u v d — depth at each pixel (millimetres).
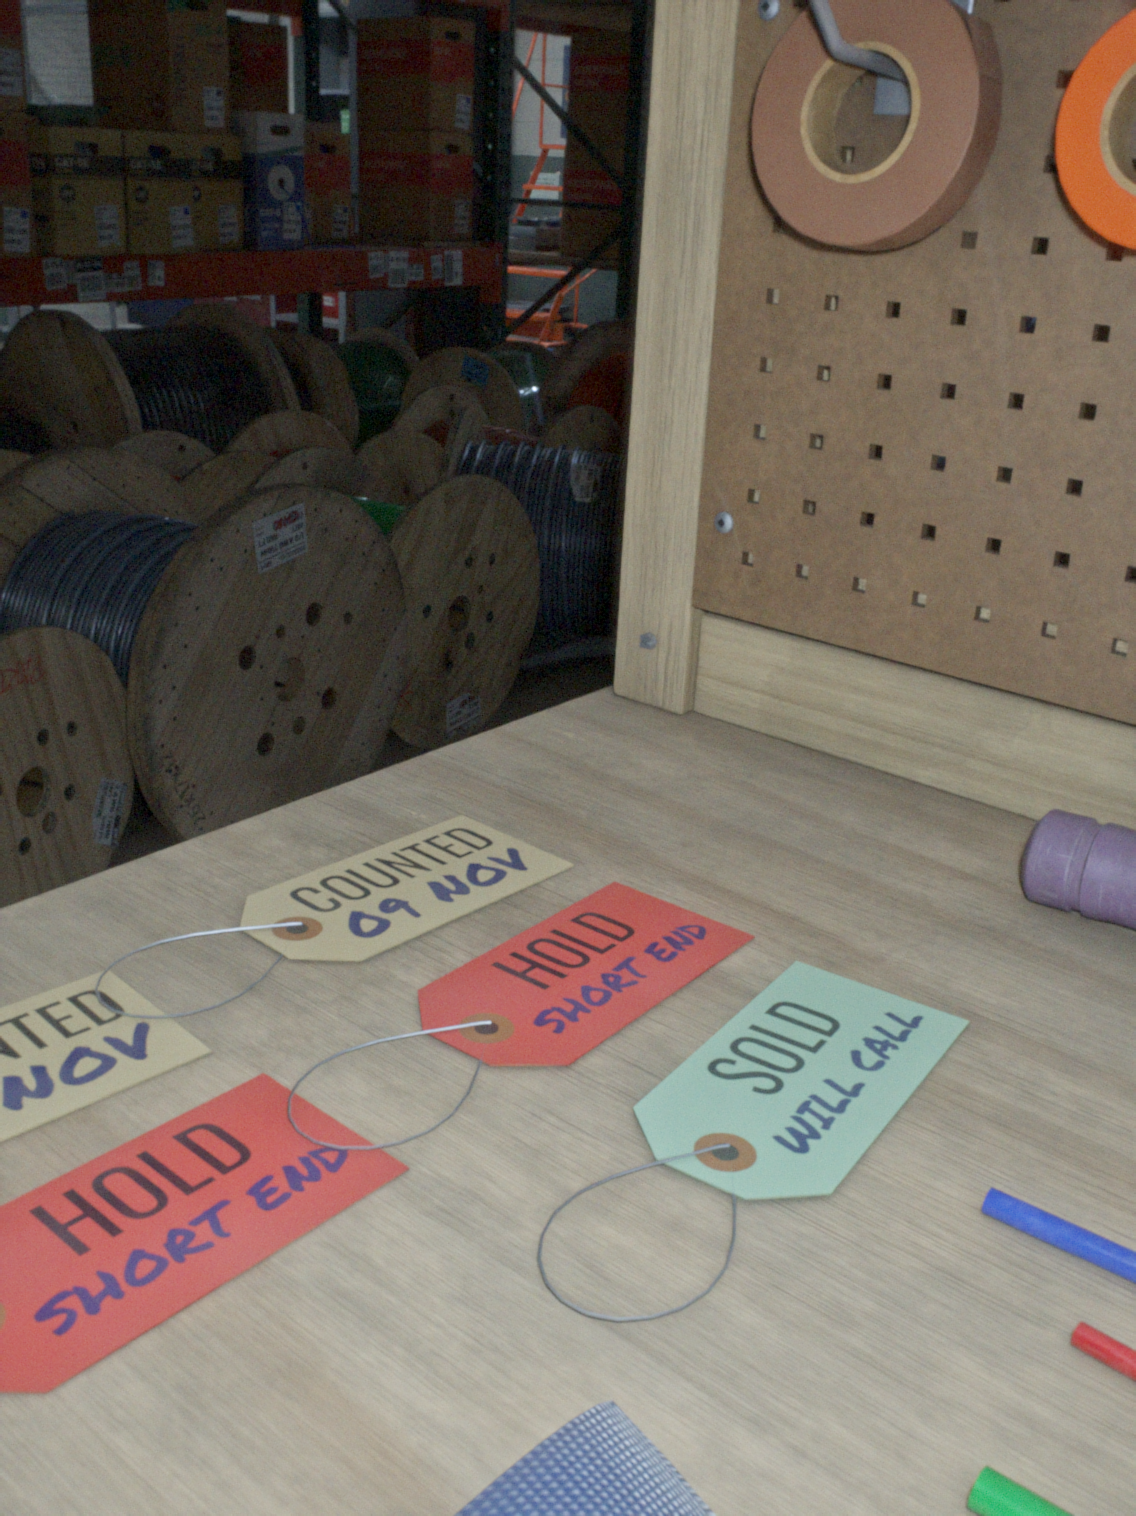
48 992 400
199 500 3117
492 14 4832
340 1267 308
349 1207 326
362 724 2624
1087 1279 315
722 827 524
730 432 574
